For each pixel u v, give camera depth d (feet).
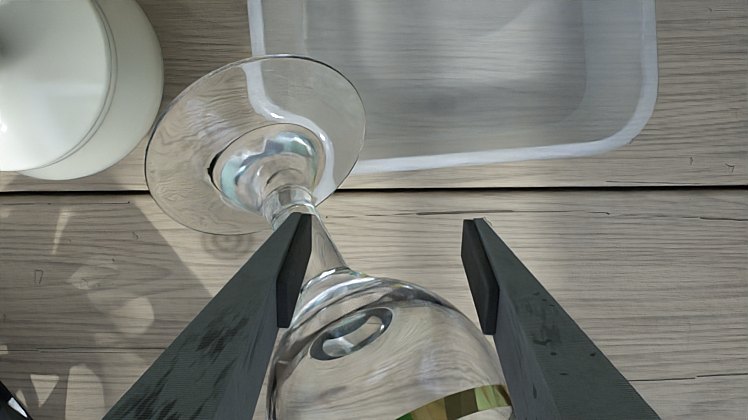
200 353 0.240
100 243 0.988
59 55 0.720
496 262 0.342
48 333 1.007
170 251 0.985
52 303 1.002
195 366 0.231
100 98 0.740
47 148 0.744
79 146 0.761
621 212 0.948
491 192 0.960
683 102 0.928
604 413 0.211
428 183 0.957
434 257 0.967
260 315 0.281
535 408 0.242
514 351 0.282
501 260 0.346
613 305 0.962
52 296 1.000
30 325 1.007
